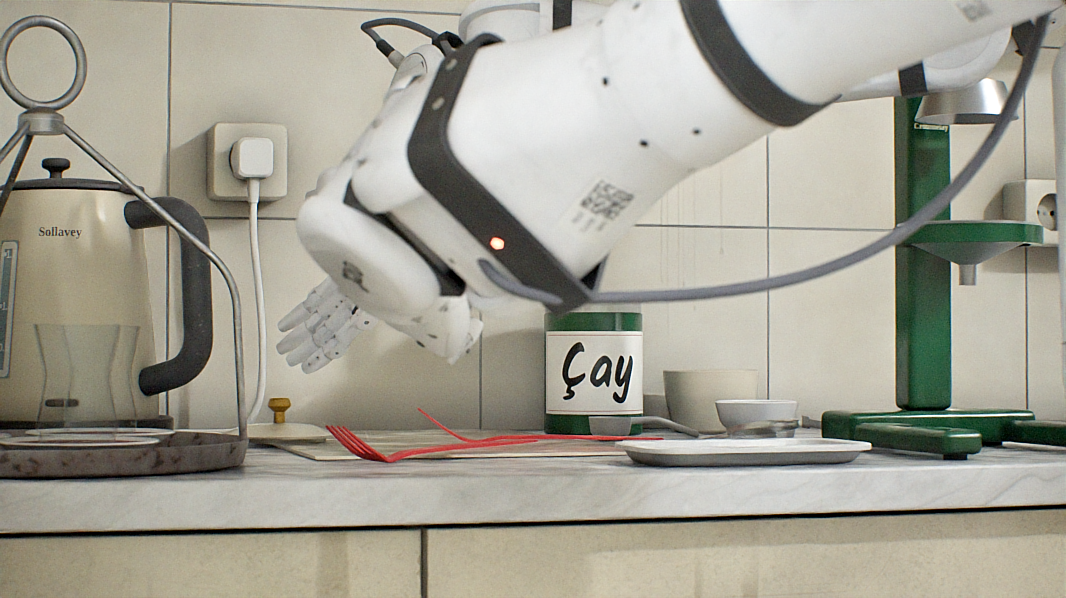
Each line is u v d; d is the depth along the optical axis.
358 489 1.206
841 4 0.711
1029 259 2.026
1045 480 1.345
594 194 0.804
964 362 2.001
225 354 1.783
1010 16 0.711
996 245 1.471
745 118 0.759
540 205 0.813
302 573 1.219
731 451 1.309
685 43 0.748
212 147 1.747
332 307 1.521
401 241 0.881
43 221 1.526
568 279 0.830
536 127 0.793
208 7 1.787
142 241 1.584
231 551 1.207
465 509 1.225
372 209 0.843
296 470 1.277
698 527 1.296
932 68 1.254
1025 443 1.527
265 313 1.795
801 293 1.950
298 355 1.520
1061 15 1.257
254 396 1.790
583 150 0.790
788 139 1.950
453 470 1.282
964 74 1.250
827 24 0.718
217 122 1.786
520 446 1.521
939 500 1.321
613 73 0.770
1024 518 1.368
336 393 1.812
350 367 1.816
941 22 0.713
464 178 0.806
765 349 1.937
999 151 2.019
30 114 1.301
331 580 1.224
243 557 1.209
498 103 0.801
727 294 0.840
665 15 0.755
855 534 1.329
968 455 1.439
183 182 1.776
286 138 1.760
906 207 1.563
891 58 0.732
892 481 1.311
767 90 0.742
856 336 1.966
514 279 0.851
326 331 1.510
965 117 1.542
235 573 1.207
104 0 1.760
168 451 1.215
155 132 1.770
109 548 1.185
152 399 1.570
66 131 1.315
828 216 1.960
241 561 1.208
